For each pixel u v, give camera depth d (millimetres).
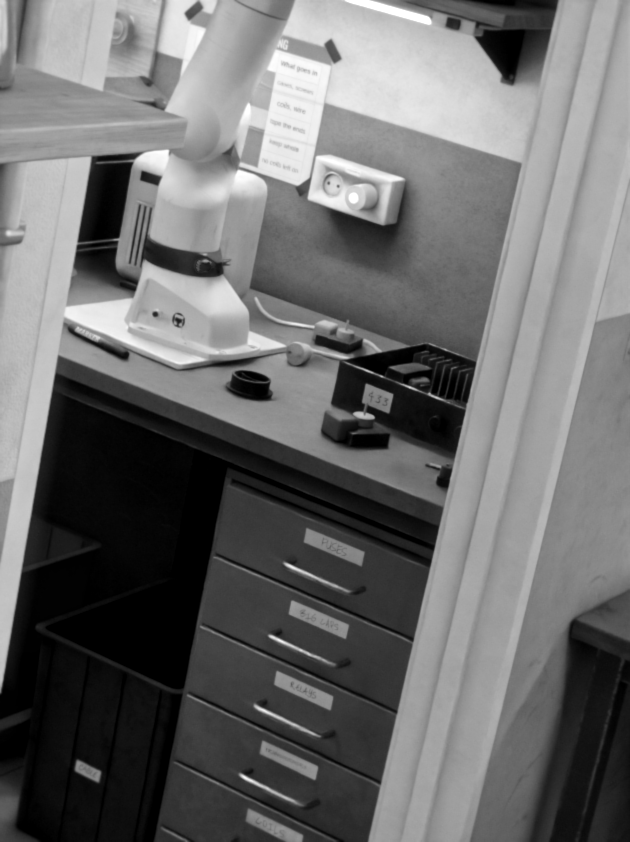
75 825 3633
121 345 3431
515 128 3634
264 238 3920
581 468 2781
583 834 3011
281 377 3453
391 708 3205
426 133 3721
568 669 2975
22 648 3906
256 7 3342
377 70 3752
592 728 2963
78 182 1703
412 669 2847
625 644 2886
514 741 2889
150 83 3930
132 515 4164
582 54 2593
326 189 3787
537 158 2643
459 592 2773
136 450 4137
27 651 3923
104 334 3448
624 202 2626
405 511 3054
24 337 1708
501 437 2710
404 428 3299
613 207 2603
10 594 1803
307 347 3541
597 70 2574
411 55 3714
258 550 3273
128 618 3819
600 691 2949
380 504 3113
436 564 2799
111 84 3848
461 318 3738
